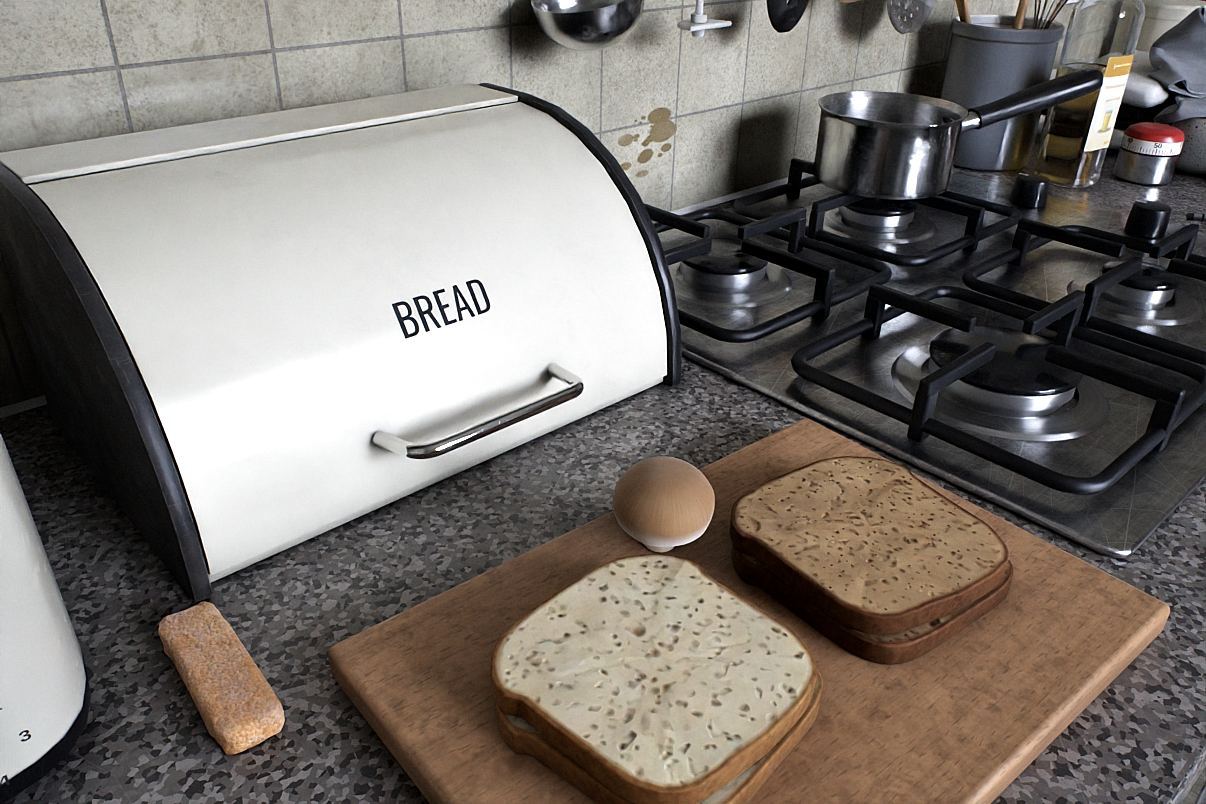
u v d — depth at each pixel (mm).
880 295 688
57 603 366
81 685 379
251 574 472
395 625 417
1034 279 819
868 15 1069
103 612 446
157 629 437
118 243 453
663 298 624
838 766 356
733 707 351
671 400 634
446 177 564
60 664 359
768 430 602
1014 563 462
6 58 532
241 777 368
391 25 682
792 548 433
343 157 550
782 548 433
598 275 592
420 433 516
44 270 459
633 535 442
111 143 537
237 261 473
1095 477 521
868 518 453
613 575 413
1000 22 1159
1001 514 528
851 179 875
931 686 391
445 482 545
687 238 893
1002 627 423
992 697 387
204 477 443
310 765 373
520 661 369
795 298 773
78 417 519
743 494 471
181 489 433
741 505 463
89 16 552
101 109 574
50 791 360
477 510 522
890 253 822
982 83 1095
